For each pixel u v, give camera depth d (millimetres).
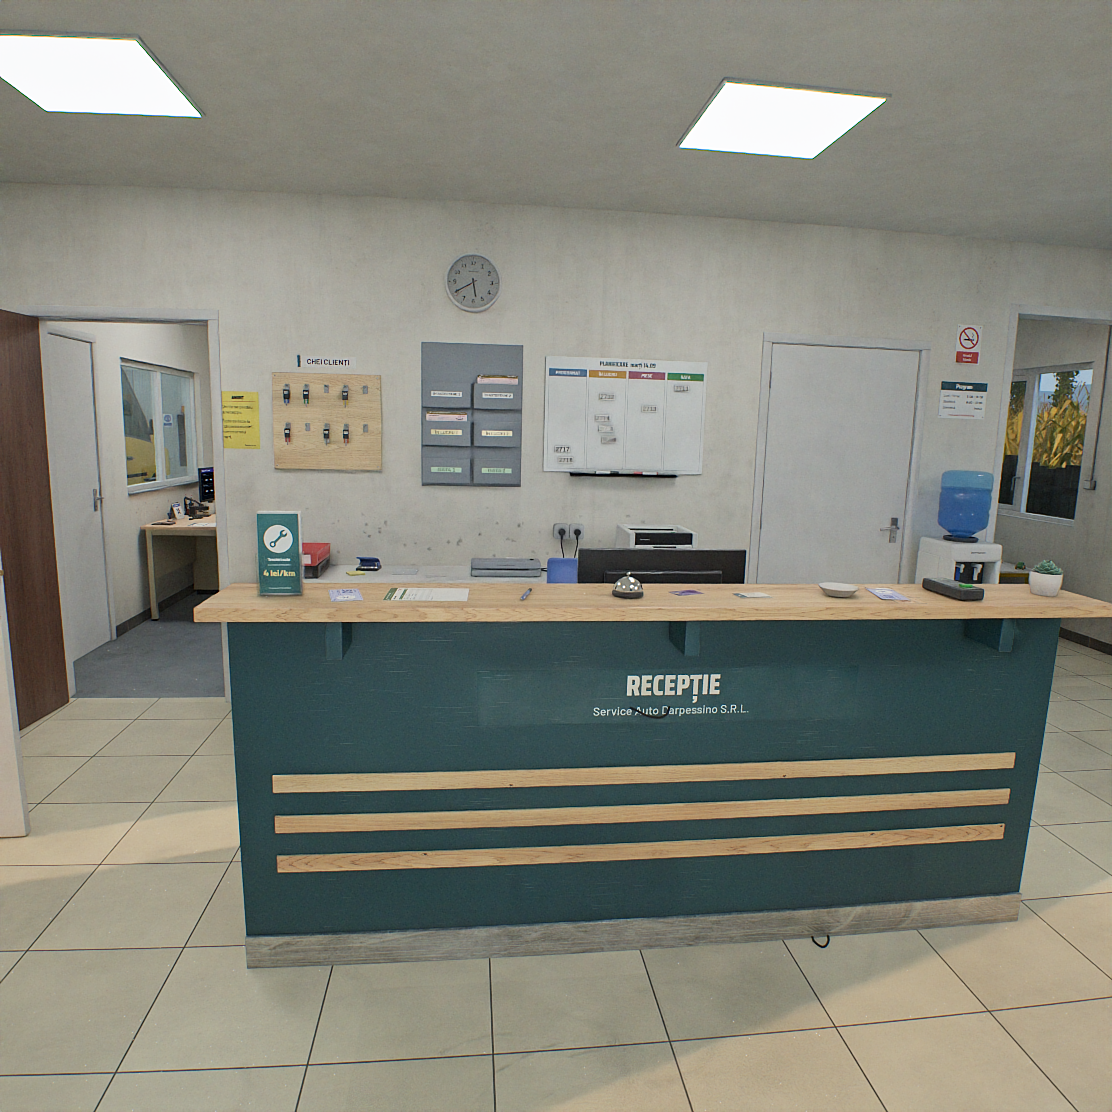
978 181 3242
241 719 1952
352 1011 1920
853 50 2182
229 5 2016
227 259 3712
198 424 6877
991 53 2153
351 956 2089
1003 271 4188
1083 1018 1926
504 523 4098
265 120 2809
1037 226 3865
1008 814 2281
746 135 2817
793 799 2173
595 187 3532
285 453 3881
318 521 3980
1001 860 2307
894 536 4375
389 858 2056
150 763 3305
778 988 2042
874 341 4154
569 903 2153
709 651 2072
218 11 2046
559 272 3911
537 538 4133
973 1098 1684
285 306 3782
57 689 3868
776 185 3418
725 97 2501
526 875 2122
